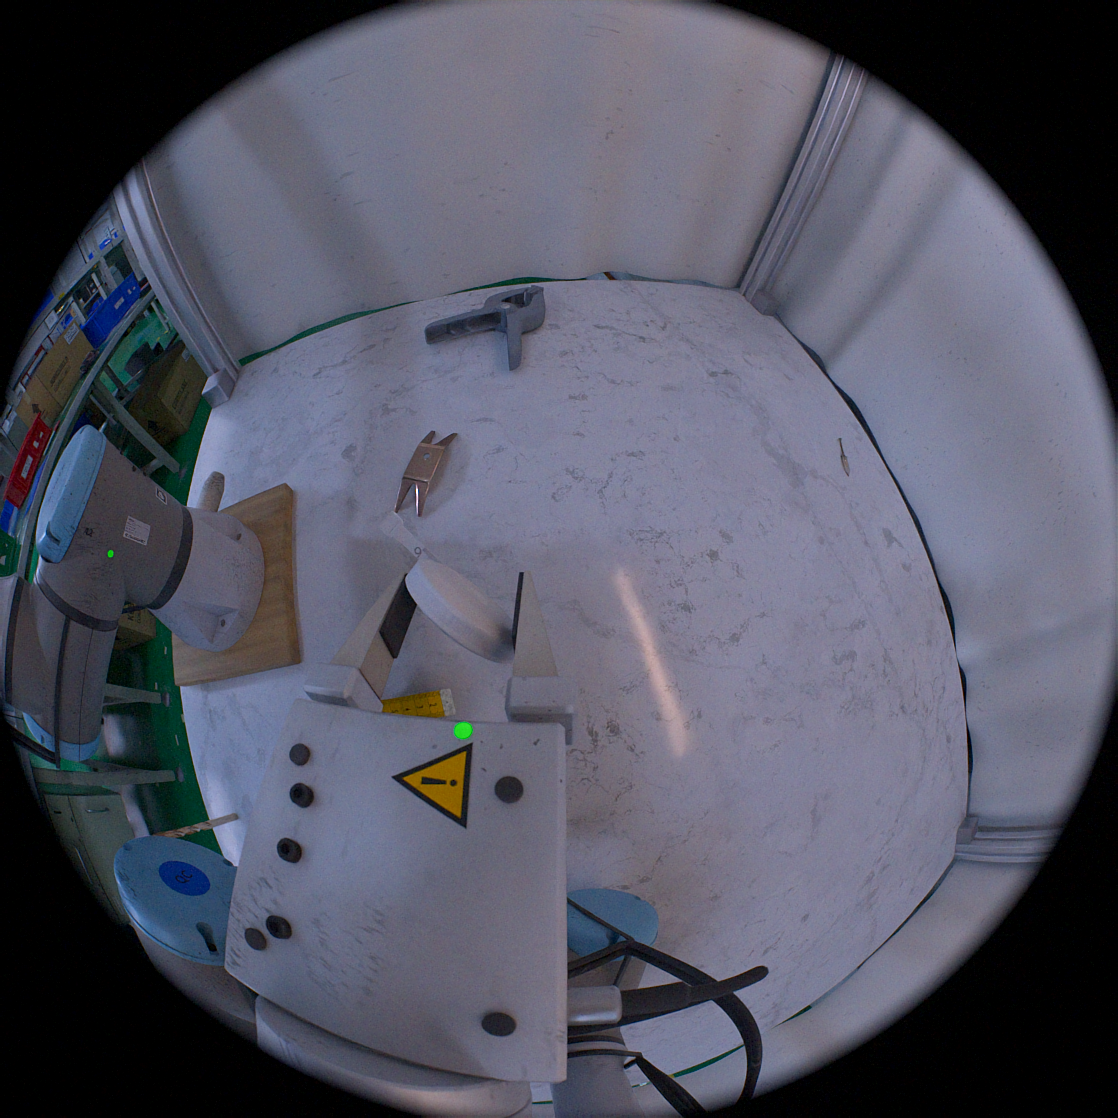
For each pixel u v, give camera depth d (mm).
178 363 964
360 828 55
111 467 89
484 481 320
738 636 290
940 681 287
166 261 124
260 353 1339
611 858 217
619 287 470
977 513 260
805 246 371
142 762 591
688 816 233
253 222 190
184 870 52
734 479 349
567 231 382
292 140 114
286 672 242
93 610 82
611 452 344
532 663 103
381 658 114
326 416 335
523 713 88
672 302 470
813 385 442
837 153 167
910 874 179
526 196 324
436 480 316
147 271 110
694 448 357
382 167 210
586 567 300
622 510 322
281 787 58
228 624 212
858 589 320
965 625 297
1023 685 163
